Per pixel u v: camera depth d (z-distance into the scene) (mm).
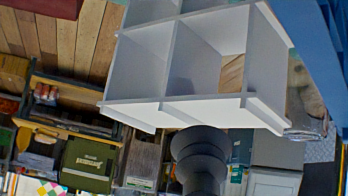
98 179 2645
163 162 4717
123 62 228
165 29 213
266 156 2194
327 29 58
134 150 4283
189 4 207
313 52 68
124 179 4185
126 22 231
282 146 2194
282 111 192
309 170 2824
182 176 127
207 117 199
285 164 2156
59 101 4087
